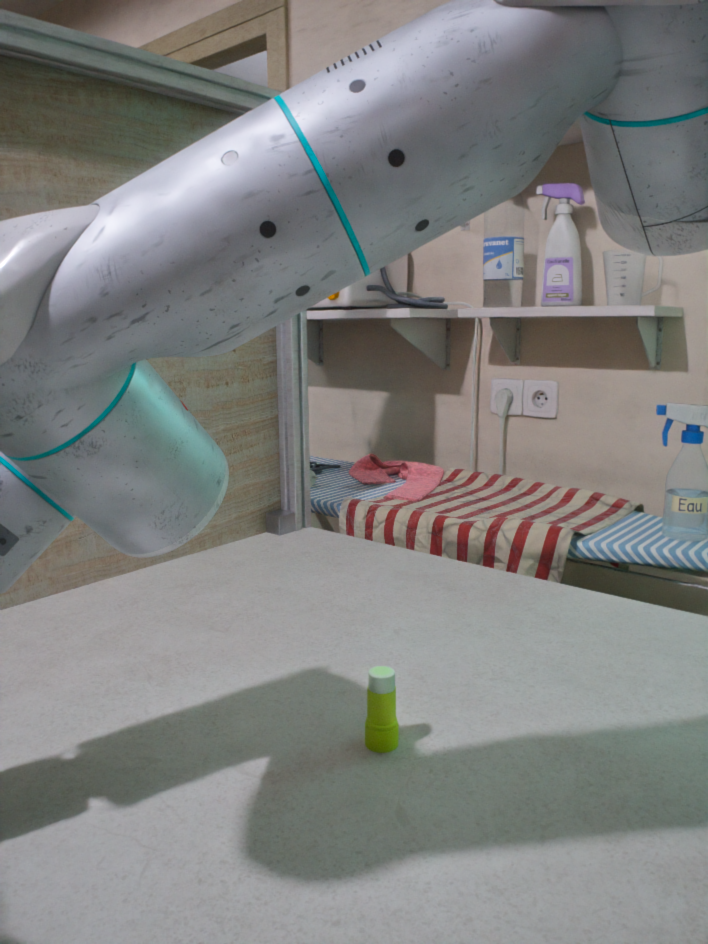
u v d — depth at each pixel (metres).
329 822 0.549
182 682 0.772
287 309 0.391
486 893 0.476
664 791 0.578
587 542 1.190
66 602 0.998
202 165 0.355
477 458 1.800
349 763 0.625
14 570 0.506
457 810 0.561
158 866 0.502
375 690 0.633
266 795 0.582
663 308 1.343
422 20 0.355
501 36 0.336
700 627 0.895
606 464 1.589
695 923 0.444
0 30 0.840
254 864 0.505
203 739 0.663
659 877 0.485
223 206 0.349
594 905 0.463
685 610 1.524
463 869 0.498
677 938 0.433
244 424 1.265
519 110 0.345
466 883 0.485
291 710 0.714
